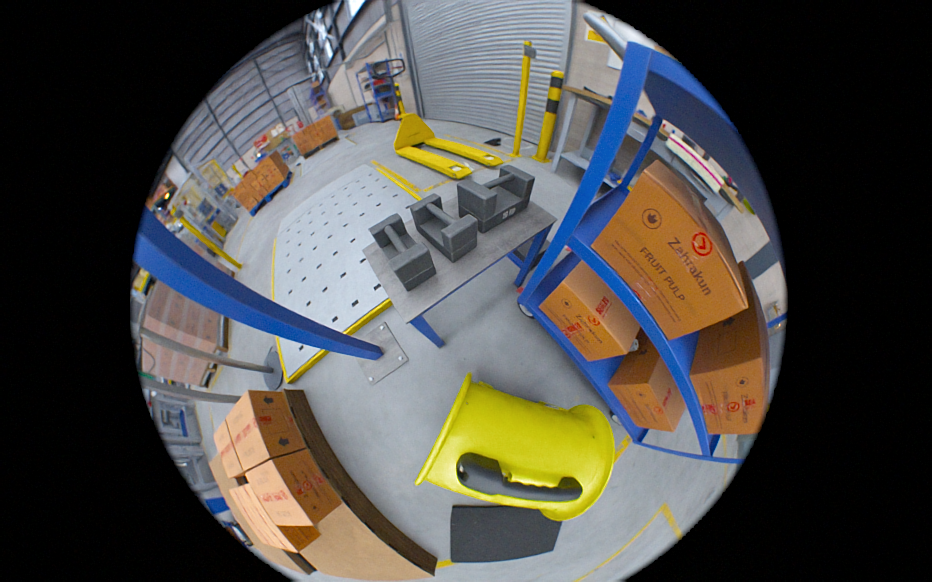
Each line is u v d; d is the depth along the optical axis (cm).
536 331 73.2
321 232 104.1
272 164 140.7
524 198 40.7
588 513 30.9
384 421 60.9
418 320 37.9
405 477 50.0
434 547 30.0
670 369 18.3
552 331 54.7
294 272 91.2
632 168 31.2
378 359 71.1
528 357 69.1
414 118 126.1
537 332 73.0
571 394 60.8
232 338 78.2
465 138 171.2
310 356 68.3
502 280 83.9
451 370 69.0
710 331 15.2
